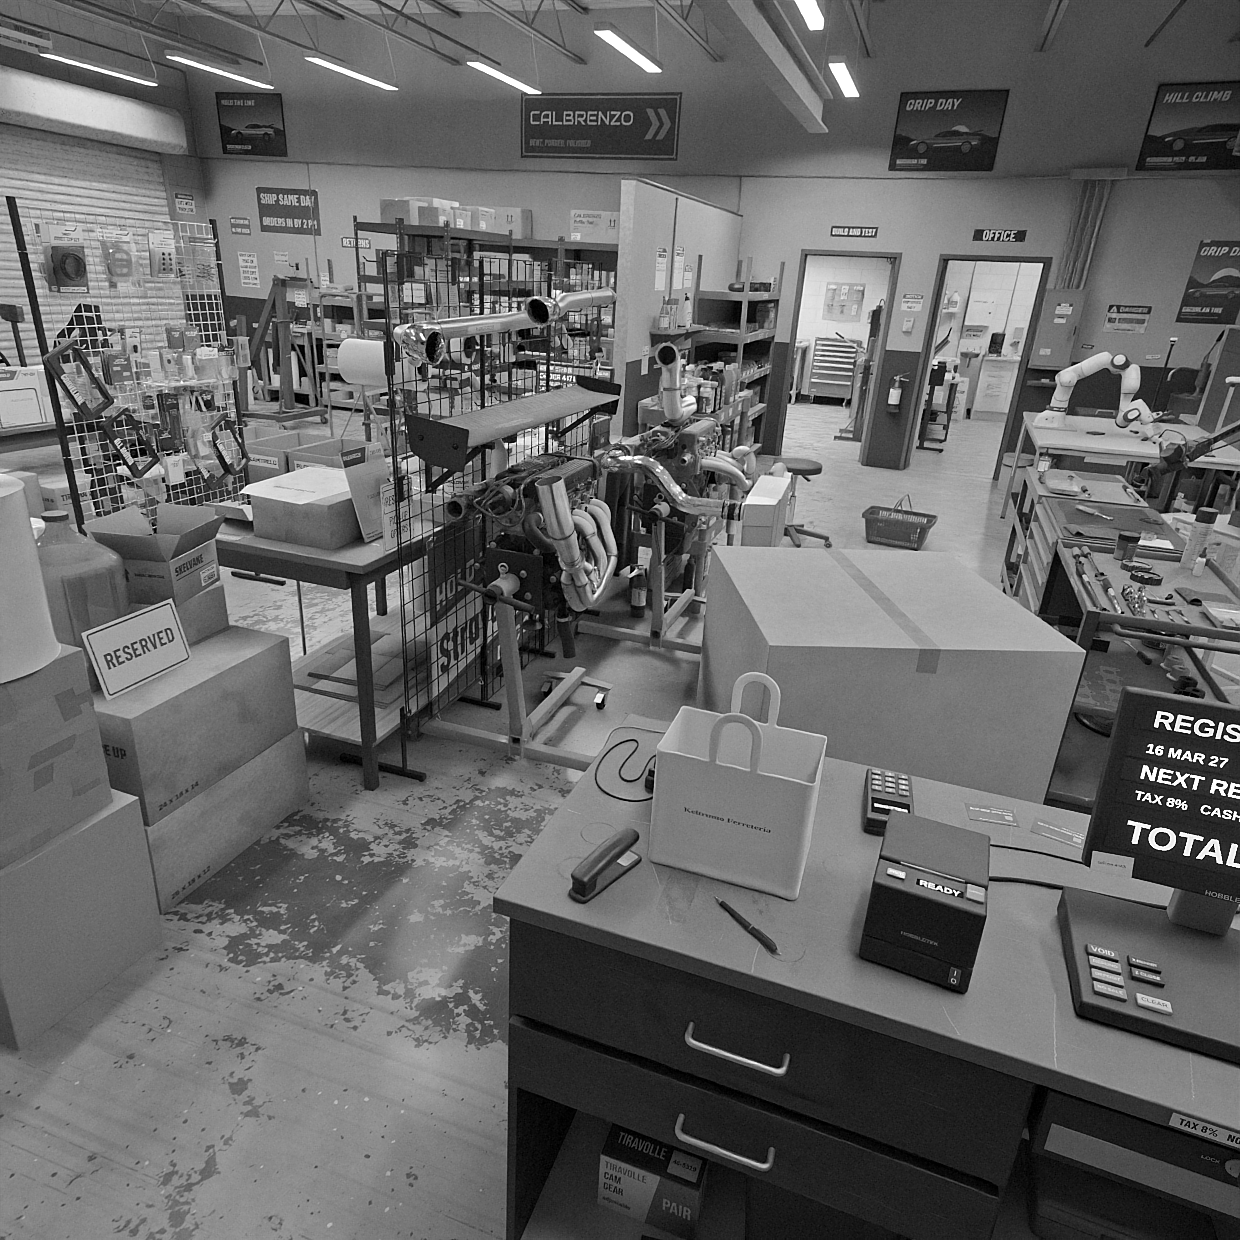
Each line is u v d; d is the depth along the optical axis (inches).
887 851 48.43
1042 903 53.61
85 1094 79.74
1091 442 231.30
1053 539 148.21
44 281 144.55
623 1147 66.72
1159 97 297.74
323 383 428.27
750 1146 51.56
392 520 114.64
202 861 104.99
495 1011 89.95
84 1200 71.32
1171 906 50.03
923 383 356.96
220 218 434.40
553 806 124.20
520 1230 65.11
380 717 129.82
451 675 138.27
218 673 101.76
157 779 95.97
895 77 319.96
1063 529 149.52
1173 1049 44.06
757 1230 61.12
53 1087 80.30
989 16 305.38
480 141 378.03
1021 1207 56.38
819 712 95.52
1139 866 47.44
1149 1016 44.32
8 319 331.20
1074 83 303.83
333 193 409.45
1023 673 95.44
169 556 112.64
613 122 356.70
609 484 194.28
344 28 381.53
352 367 114.91
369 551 116.22
